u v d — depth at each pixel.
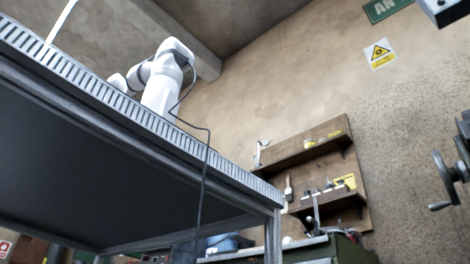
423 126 1.479
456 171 0.660
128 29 3.356
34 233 1.288
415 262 1.174
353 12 2.401
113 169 0.718
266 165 1.984
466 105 1.357
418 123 1.509
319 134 1.958
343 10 2.515
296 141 2.076
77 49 3.606
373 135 1.685
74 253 2.741
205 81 3.762
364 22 2.239
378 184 1.505
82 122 0.510
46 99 0.456
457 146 0.652
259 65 3.032
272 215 0.816
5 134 0.621
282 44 2.934
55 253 3.054
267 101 2.612
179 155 0.616
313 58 2.469
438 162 0.647
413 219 1.279
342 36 2.346
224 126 2.891
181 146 0.600
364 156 1.657
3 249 2.916
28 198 0.959
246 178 0.728
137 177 0.744
